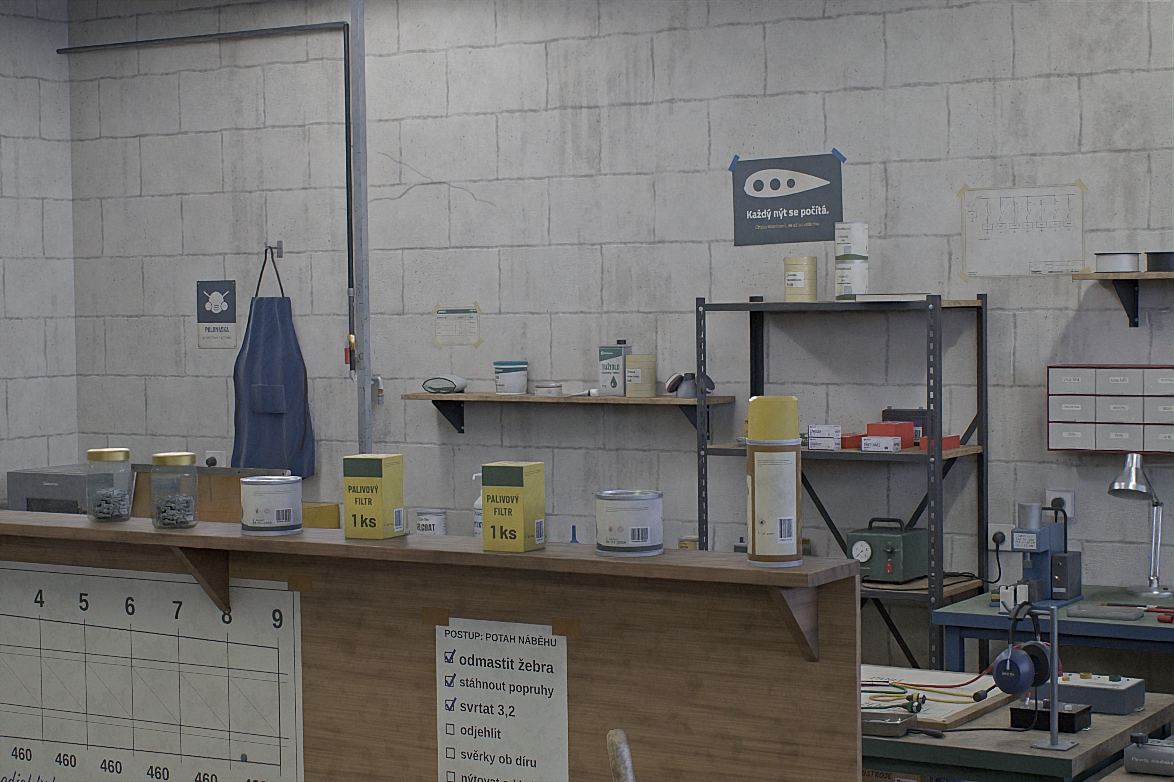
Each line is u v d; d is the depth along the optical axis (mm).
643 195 7876
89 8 9258
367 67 8501
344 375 8630
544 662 2885
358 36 6532
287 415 8678
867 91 7397
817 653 2670
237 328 8908
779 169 7582
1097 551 7048
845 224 7149
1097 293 7009
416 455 8462
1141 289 6933
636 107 7874
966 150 7220
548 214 8093
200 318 9008
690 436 7819
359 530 2947
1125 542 6998
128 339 9227
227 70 8874
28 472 8829
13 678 3409
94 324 9326
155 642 3248
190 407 9062
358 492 2945
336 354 8646
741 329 7691
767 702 2714
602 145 7957
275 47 8737
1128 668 7012
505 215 8194
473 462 8322
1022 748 4673
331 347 8657
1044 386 7116
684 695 2776
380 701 3032
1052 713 4681
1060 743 4698
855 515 7493
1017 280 7148
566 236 8056
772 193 7600
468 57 8249
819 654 2673
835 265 7198
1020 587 6549
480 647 2938
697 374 7307
